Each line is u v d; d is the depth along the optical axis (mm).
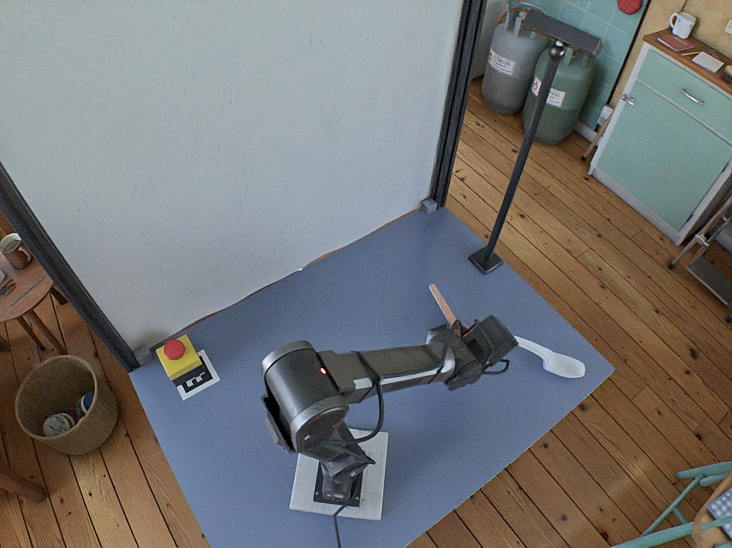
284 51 688
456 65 911
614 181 2266
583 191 2329
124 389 1656
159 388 917
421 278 1092
